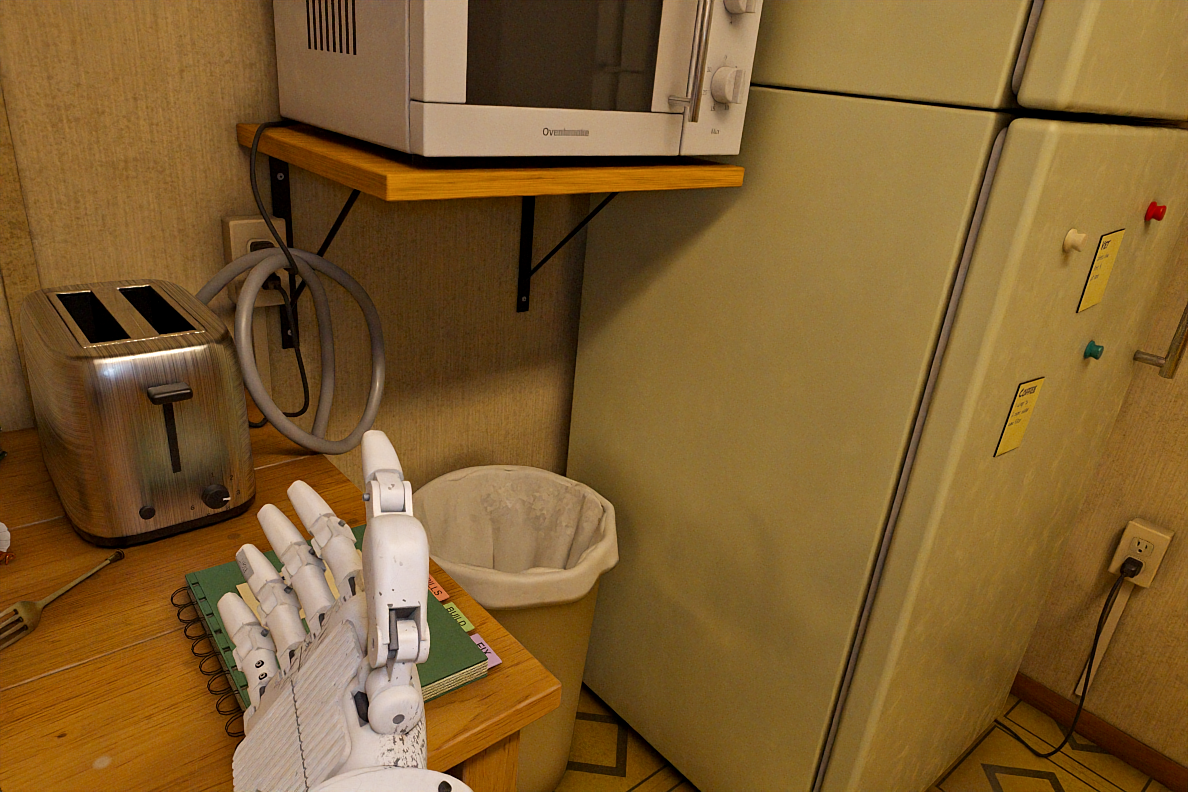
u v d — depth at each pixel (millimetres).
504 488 1412
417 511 1254
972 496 1007
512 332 1391
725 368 1161
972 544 1081
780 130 1011
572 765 1475
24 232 876
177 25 905
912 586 999
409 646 259
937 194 876
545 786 1381
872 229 943
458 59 720
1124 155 922
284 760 274
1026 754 1598
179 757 539
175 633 647
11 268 880
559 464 1594
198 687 597
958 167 853
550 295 1417
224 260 1031
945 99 850
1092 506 1559
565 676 1279
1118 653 1577
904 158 896
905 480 988
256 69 975
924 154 878
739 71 922
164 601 682
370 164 758
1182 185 1119
